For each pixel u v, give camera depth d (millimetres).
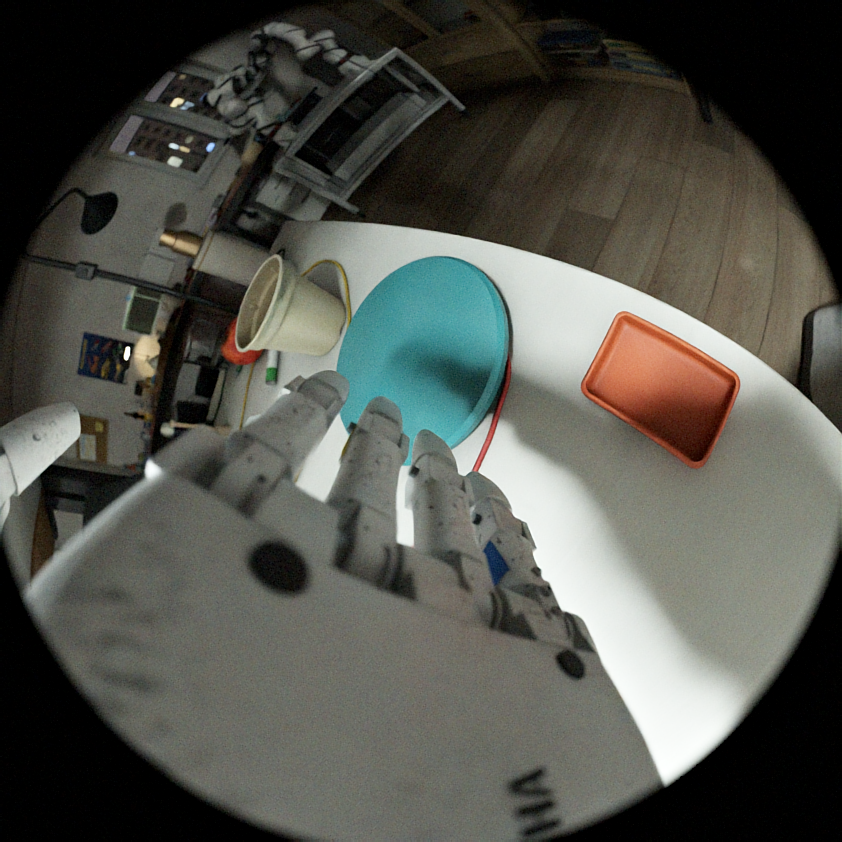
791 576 65
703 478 114
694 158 560
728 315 570
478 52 865
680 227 652
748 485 96
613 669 120
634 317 136
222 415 535
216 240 317
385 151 1376
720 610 91
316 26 924
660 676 101
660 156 656
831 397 231
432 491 77
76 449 1906
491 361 176
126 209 1378
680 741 70
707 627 93
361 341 251
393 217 1525
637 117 682
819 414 67
